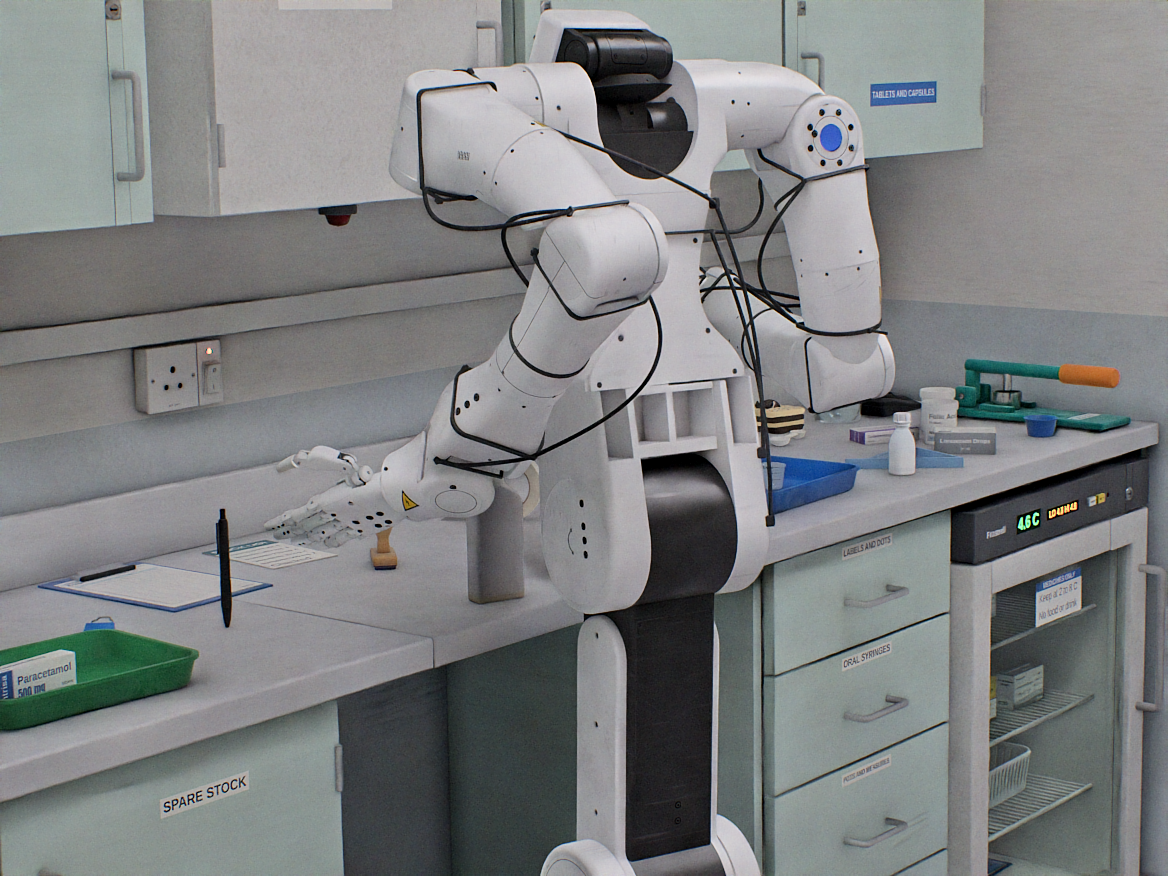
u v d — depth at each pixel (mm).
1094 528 3889
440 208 3493
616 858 2578
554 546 2555
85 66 2566
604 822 2591
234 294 3196
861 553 3381
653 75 2543
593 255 2176
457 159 2302
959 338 4262
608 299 2218
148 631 2715
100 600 2871
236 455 3226
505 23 3131
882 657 3452
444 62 3010
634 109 2523
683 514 2497
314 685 2525
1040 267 4142
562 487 2527
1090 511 3873
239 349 3212
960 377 4272
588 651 2583
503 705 3533
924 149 3907
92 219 2593
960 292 4248
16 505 2949
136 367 3069
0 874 2256
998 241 4186
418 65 2974
